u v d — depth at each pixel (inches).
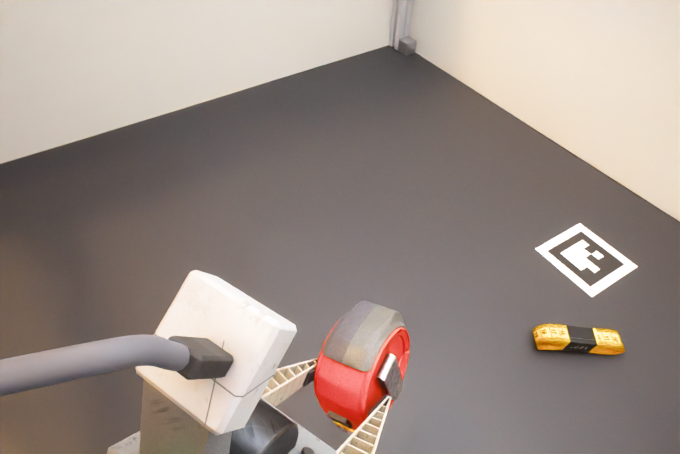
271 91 34.94
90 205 26.56
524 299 22.52
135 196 27.10
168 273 23.35
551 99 29.98
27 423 18.32
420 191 27.64
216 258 24.04
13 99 27.09
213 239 24.91
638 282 23.28
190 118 32.47
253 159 29.49
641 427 18.47
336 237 25.10
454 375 19.85
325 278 23.25
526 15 29.07
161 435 5.63
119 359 3.63
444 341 20.95
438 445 17.91
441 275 23.45
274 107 33.49
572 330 20.10
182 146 30.33
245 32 32.26
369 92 34.99
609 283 23.21
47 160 29.23
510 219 26.16
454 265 23.89
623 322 21.71
